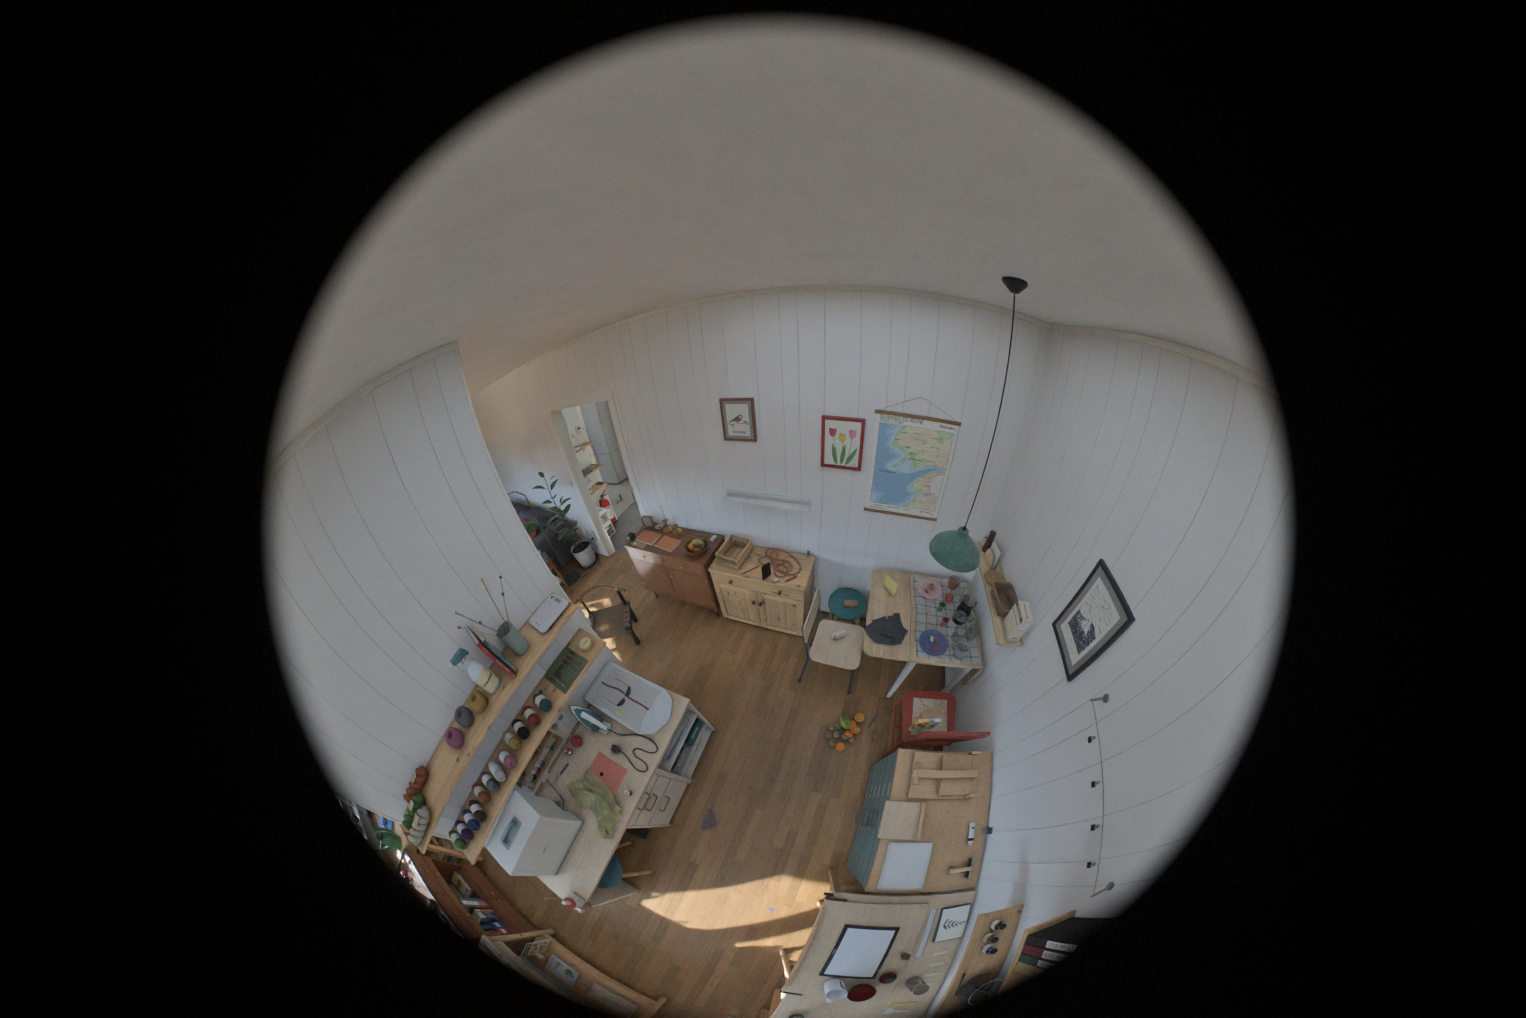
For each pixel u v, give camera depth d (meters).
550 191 0.117
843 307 1.241
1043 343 0.937
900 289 1.075
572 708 1.056
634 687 1.340
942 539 1.156
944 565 1.110
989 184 0.132
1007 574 1.446
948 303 1.043
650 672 2.221
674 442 2.093
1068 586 0.840
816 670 2.239
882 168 0.178
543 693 0.938
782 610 2.300
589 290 0.653
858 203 0.305
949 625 1.668
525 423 2.517
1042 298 0.539
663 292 1.017
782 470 1.973
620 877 0.614
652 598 2.921
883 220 0.365
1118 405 0.521
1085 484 0.781
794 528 2.244
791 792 1.443
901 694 1.980
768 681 2.178
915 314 1.145
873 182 0.222
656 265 0.611
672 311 1.470
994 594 1.314
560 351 1.827
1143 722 0.230
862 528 2.054
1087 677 0.569
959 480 1.606
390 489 0.340
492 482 0.758
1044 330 0.891
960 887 0.414
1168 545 0.318
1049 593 0.976
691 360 1.659
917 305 1.111
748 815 1.305
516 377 2.135
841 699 2.011
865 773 1.509
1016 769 0.725
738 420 1.822
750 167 0.197
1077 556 0.808
